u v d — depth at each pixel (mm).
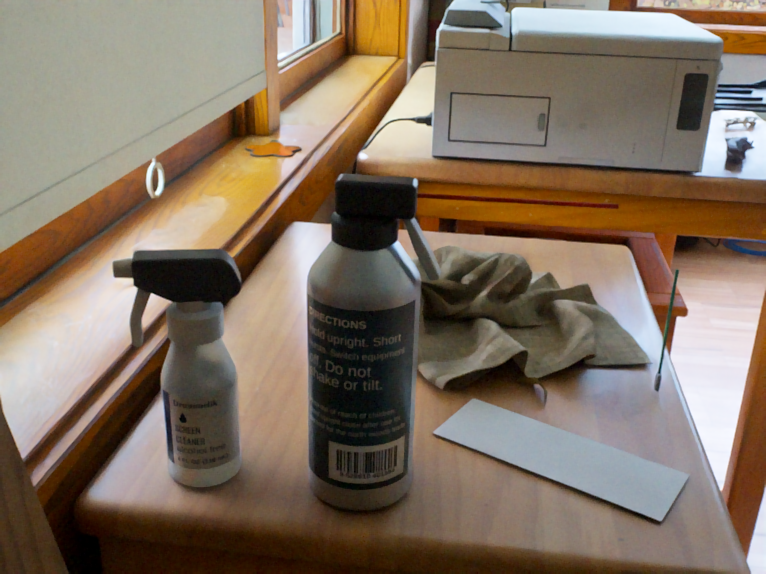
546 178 1286
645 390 648
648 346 719
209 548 500
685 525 500
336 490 497
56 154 673
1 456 308
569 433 585
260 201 990
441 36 1237
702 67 1204
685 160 1258
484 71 1248
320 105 1538
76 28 689
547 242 955
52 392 576
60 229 791
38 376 596
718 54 1196
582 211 1333
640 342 725
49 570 327
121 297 725
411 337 471
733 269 2980
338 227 450
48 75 652
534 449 566
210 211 950
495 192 1340
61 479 518
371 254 450
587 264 894
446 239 954
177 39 904
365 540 484
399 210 449
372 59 2106
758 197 1253
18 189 623
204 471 513
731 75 3153
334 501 501
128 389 607
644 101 1233
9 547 307
